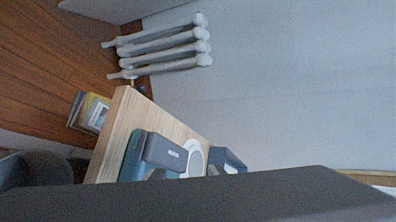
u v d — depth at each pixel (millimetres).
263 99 887
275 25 818
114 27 1090
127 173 206
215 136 901
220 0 891
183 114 1035
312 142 722
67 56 827
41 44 730
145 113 267
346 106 729
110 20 1021
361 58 716
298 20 779
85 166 878
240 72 917
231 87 948
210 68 974
